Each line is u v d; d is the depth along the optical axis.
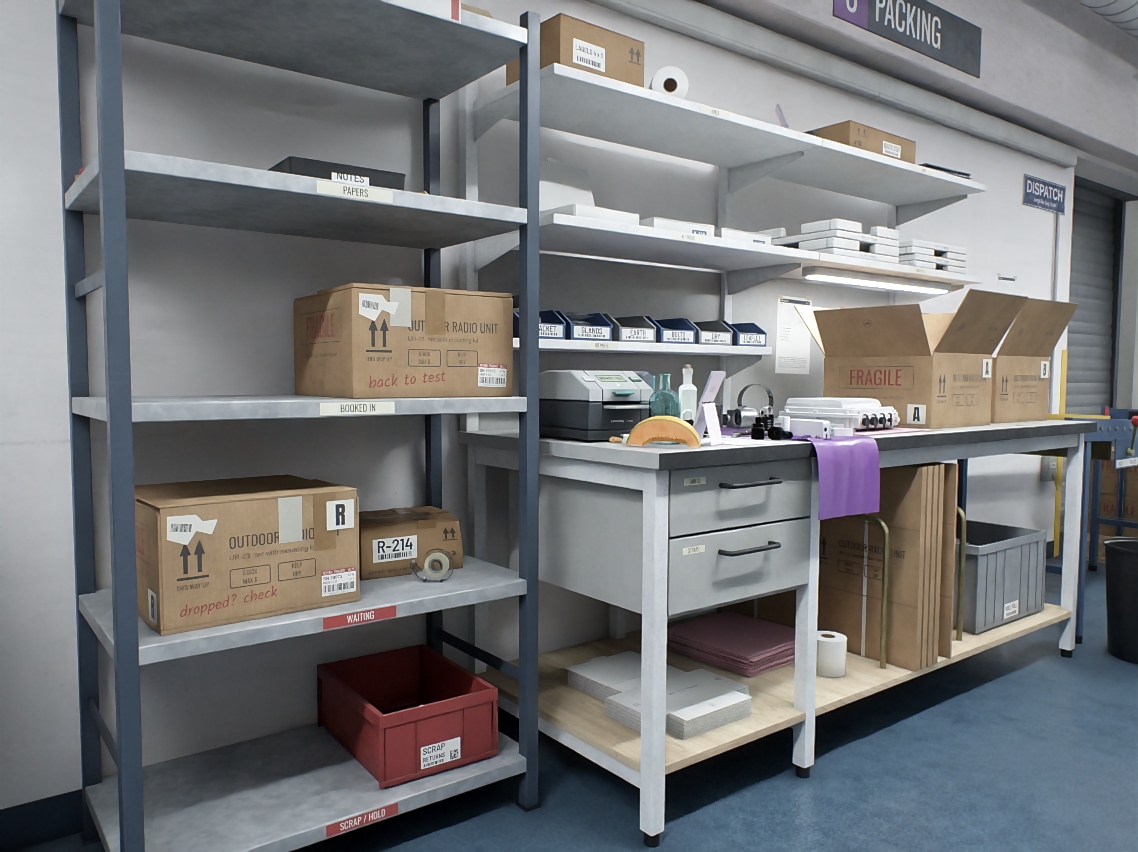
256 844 1.635
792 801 2.067
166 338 1.969
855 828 1.944
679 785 2.146
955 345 2.631
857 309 2.682
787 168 2.978
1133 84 4.852
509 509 2.330
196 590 1.579
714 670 2.469
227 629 1.589
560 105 2.294
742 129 2.510
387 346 1.800
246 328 2.078
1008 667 3.028
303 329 2.005
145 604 1.625
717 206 3.056
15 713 1.828
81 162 1.792
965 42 3.720
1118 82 4.726
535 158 1.928
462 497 2.477
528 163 1.918
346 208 1.756
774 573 2.053
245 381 2.083
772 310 3.202
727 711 2.086
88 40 1.842
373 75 2.103
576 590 2.102
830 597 2.686
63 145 1.769
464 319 1.903
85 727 1.854
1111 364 6.125
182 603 1.565
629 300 2.766
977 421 2.775
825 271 2.875
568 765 2.254
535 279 1.947
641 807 1.873
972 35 3.752
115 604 1.456
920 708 2.650
